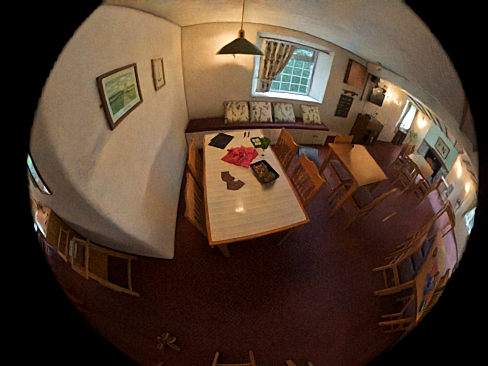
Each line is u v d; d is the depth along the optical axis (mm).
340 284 1053
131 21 278
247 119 2363
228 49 559
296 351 479
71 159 226
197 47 1525
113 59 348
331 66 1996
